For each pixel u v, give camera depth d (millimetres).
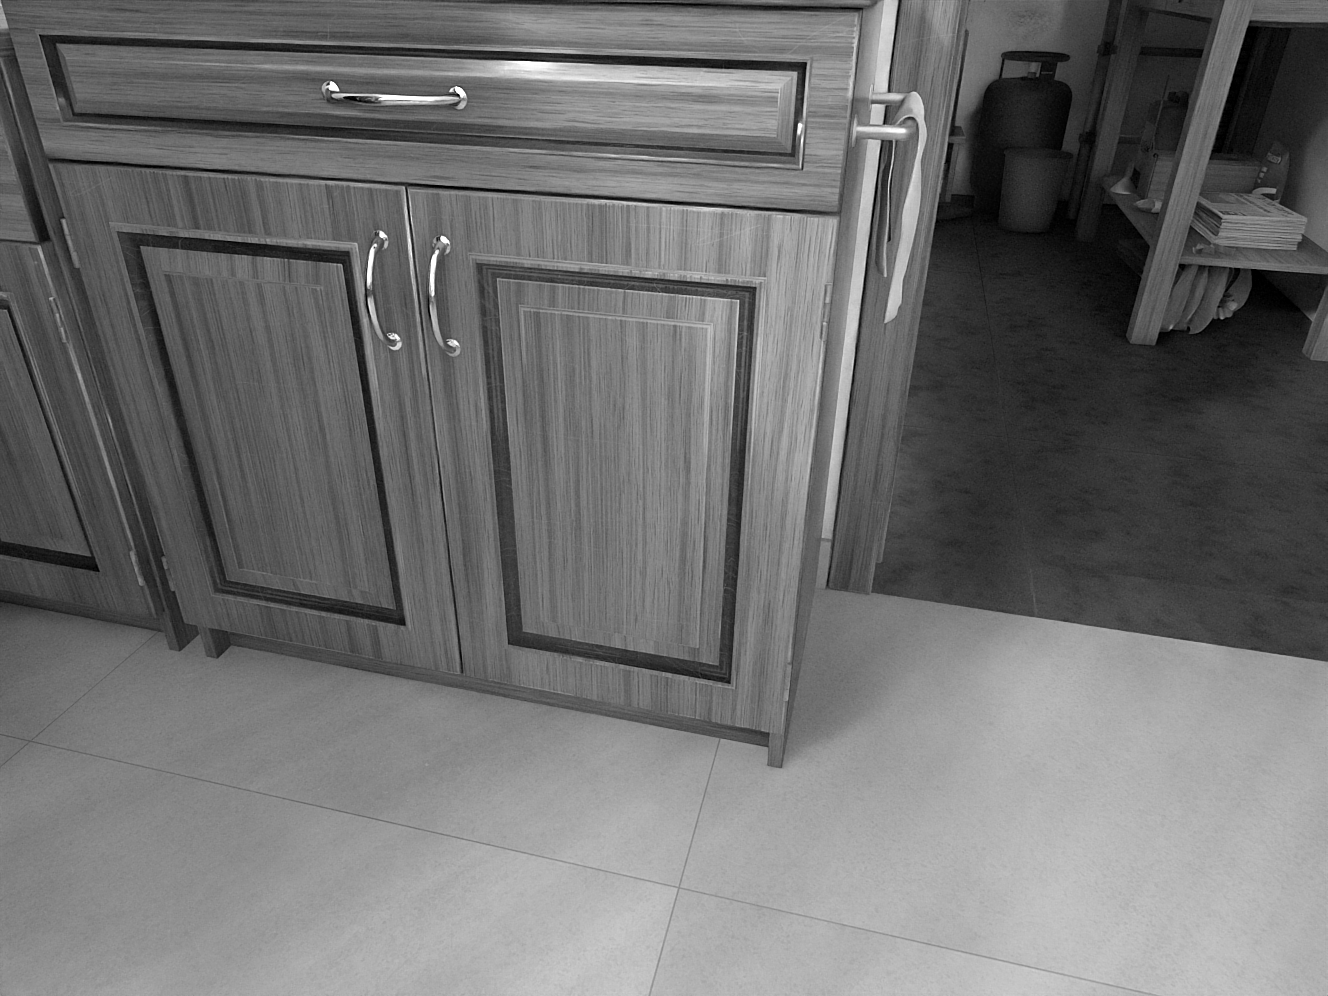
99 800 1044
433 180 835
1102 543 1541
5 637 1292
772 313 816
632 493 943
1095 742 1143
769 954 892
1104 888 961
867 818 1036
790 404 853
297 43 804
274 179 874
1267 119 3065
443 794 1058
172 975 866
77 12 842
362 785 1068
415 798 1053
